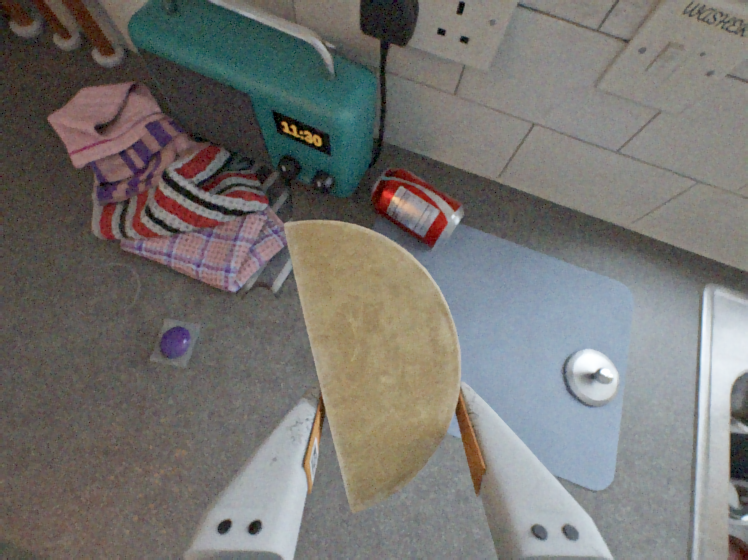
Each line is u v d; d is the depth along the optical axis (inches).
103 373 14.30
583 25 11.28
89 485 13.01
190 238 15.56
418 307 6.00
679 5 9.77
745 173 13.78
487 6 10.54
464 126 16.55
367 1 10.88
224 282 14.92
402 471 5.67
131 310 15.21
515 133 15.89
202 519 4.09
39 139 17.58
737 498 20.75
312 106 12.24
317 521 13.23
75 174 17.12
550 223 18.44
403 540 13.26
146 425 13.81
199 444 13.75
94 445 13.45
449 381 5.87
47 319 14.81
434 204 15.08
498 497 4.38
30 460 13.12
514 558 3.78
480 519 13.70
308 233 6.16
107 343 14.69
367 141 15.15
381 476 5.65
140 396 14.14
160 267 15.94
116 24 18.60
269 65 12.40
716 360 16.58
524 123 15.26
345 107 12.22
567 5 10.94
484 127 16.20
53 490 12.87
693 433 15.46
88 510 12.76
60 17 19.63
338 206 17.73
